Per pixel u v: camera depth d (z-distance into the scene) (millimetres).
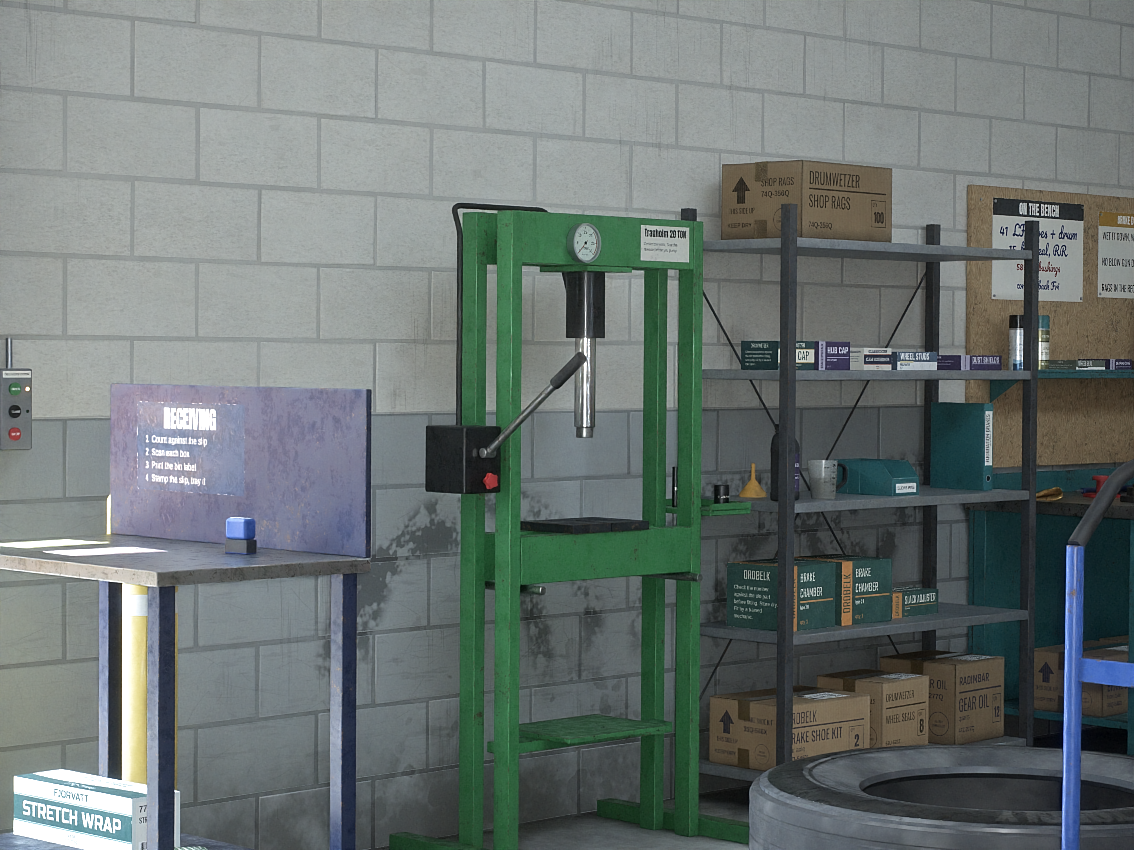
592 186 7791
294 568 5226
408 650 7318
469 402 7059
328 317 7084
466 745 7087
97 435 6565
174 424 5824
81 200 6515
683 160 8070
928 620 8281
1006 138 9254
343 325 7122
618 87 7860
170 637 5039
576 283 7223
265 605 6956
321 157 7055
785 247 7745
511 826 6981
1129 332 9795
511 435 6946
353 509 5382
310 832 7083
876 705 8227
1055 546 9475
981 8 9133
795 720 7918
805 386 8509
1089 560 9631
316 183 7045
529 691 7658
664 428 7570
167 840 5046
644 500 7591
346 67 7108
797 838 4899
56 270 6467
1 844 5630
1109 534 9719
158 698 5025
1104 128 9686
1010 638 9293
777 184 7909
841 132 8607
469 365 7057
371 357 7197
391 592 7269
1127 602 9815
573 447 7760
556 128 7679
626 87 7884
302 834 7064
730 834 7424
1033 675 8664
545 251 7023
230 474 5679
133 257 6631
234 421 5666
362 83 7149
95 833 5551
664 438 7571
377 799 7252
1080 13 9559
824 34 8536
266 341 6939
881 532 8809
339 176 7101
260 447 5602
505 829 6980
